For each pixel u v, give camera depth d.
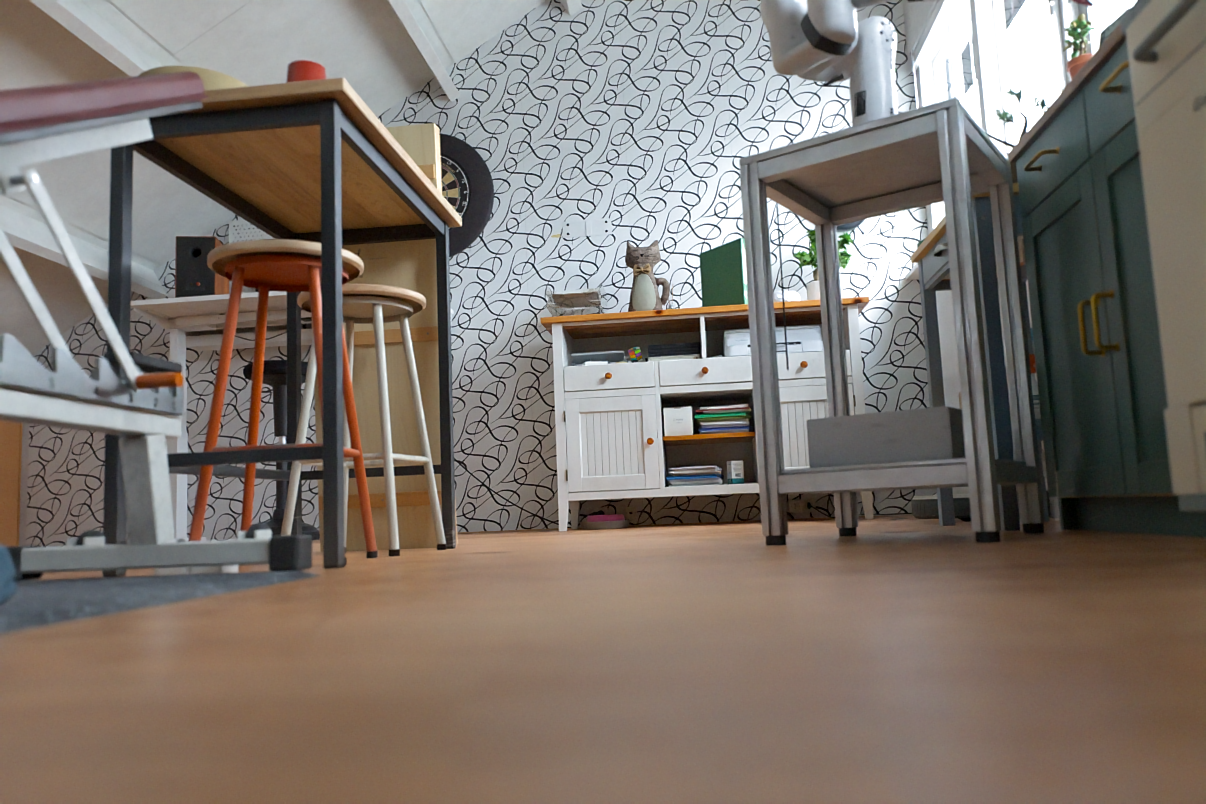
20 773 0.326
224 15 3.620
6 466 4.737
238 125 1.786
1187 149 1.126
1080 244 1.784
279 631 0.723
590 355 4.286
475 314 4.657
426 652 0.577
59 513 4.787
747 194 1.900
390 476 2.126
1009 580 0.890
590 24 4.759
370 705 0.419
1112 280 1.639
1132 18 1.253
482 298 4.662
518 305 4.637
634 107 4.684
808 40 1.690
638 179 4.640
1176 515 1.558
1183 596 0.703
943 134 1.672
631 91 4.695
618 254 4.609
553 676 0.474
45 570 1.480
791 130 4.581
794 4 1.749
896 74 4.553
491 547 2.395
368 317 2.447
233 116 1.789
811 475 1.778
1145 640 0.508
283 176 2.151
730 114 4.624
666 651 0.540
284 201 2.318
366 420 2.594
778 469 1.828
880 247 4.469
